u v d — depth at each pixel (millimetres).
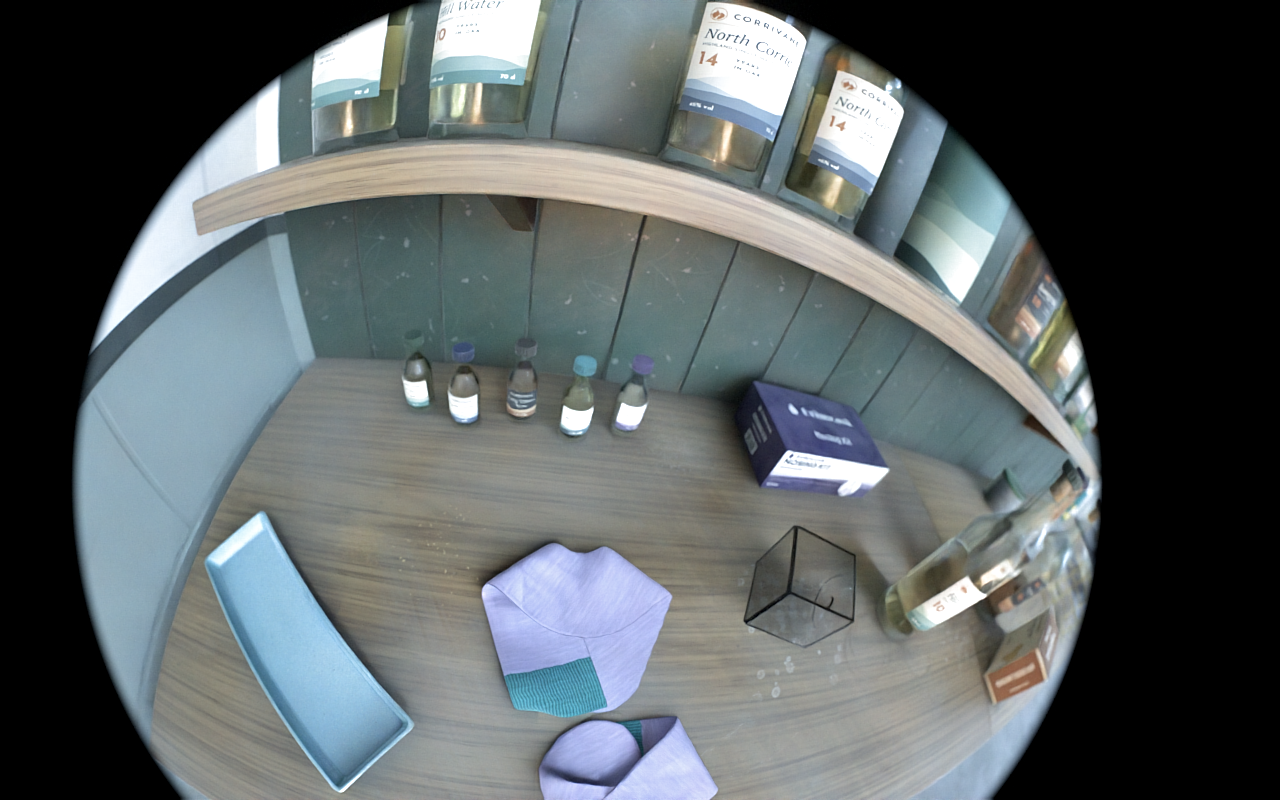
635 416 437
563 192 168
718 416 528
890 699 295
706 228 182
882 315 400
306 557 300
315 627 260
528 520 373
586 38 181
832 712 286
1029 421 478
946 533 481
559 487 403
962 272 205
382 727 226
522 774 231
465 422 418
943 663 325
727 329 454
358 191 153
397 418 425
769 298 411
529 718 260
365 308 423
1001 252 253
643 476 433
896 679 310
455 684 266
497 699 265
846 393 518
